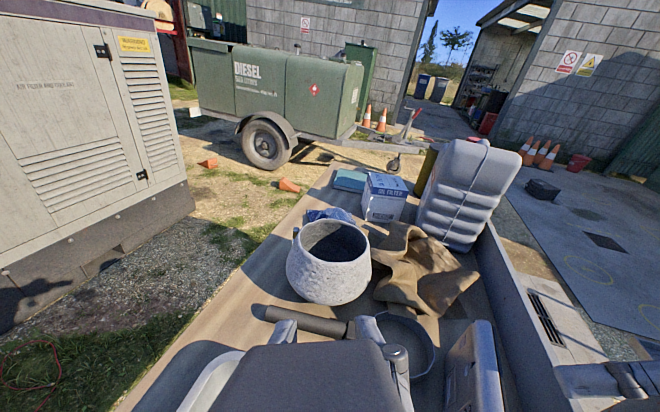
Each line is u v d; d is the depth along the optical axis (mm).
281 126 2473
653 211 3591
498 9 7109
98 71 1138
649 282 2106
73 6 1000
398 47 5068
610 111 4554
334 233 464
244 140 2672
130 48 1237
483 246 586
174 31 5106
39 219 1081
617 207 3509
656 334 1629
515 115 4967
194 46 2517
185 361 328
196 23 5990
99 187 1284
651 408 806
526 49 9141
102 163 1259
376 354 52
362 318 157
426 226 591
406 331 413
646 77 4214
